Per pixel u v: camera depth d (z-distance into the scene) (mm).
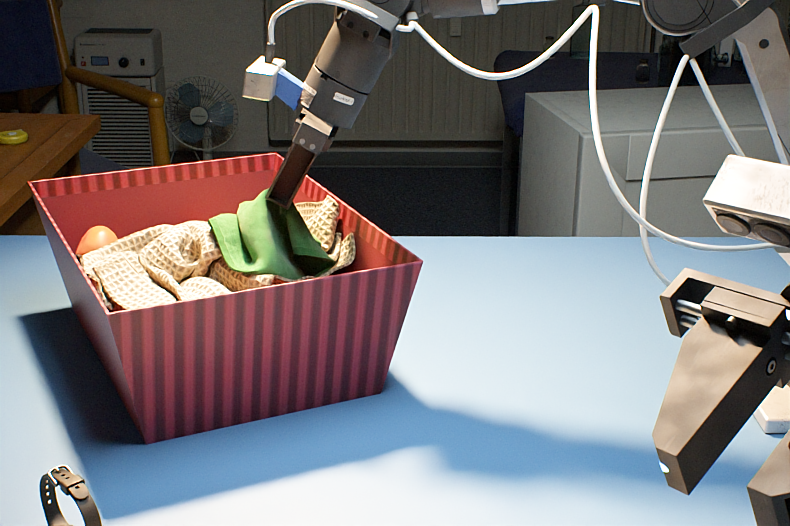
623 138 2101
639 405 1060
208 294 1049
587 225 2151
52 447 980
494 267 1378
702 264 1394
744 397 475
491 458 970
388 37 1026
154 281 1072
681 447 452
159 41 4165
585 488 928
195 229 1160
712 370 477
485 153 4515
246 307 954
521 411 1046
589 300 1287
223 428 1012
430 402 1061
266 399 1017
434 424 1023
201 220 1301
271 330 979
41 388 1079
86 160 2900
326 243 1142
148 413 968
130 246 1154
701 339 492
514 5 4188
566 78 3061
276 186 1072
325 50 1023
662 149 2126
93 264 1091
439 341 1183
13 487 922
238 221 1081
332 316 1000
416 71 4267
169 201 1282
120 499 907
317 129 985
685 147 2135
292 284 963
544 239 1471
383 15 979
